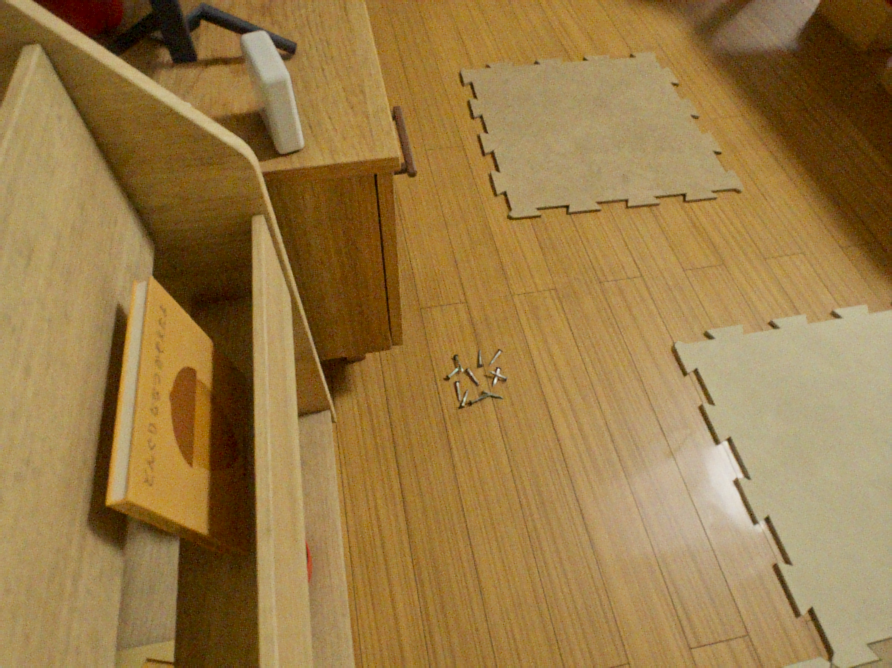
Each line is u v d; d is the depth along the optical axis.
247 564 0.424
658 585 0.711
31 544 0.258
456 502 0.762
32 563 0.256
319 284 0.638
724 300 0.949
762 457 0.794
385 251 0.616
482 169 1.107
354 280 0.644
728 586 0.711
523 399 0.845
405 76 1.263
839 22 1.390
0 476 0.244
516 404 0.841
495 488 0.773
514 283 0.960
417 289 0.950
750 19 1.420
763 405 0.837
